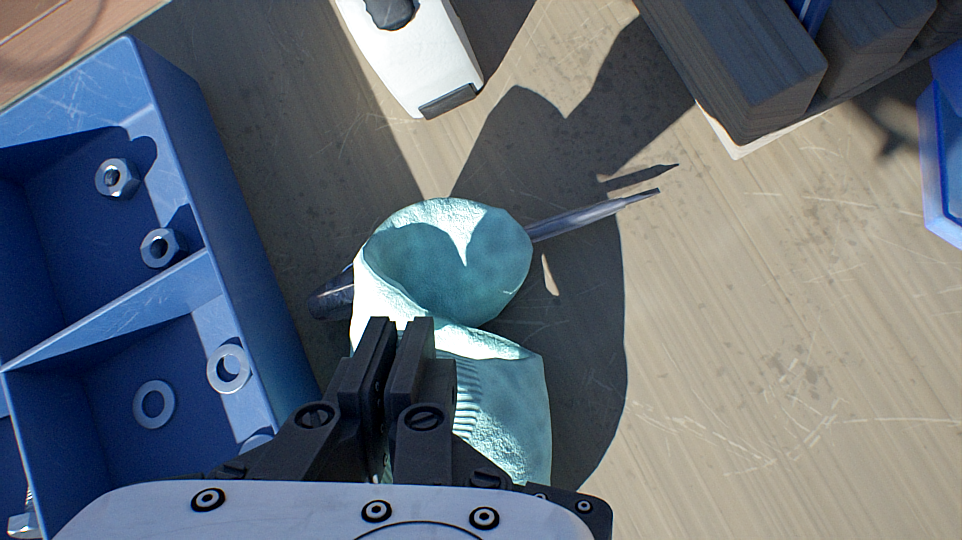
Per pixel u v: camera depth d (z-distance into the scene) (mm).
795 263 247
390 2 233
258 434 278
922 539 223
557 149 276
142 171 317
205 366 291
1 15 1471
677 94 269
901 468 228
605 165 270
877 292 239
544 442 232
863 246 243
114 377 301
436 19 242
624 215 265
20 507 300
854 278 242
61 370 292
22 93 349
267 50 318
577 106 277
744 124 226
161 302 277
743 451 240
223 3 329
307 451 153
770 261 249
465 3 298
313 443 155
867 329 238
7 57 1444
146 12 340
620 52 277
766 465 237
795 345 242
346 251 290
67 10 1429
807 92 222
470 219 249
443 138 289
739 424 242
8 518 300
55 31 1426
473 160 284
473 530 120
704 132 263
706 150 262
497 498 129
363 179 294
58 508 261
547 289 267
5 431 309
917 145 245
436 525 122
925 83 248
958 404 227
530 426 228
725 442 242
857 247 243
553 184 274
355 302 247
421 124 293
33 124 301
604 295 261
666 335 253
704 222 257
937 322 233
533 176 276
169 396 290
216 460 282
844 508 229
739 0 218
